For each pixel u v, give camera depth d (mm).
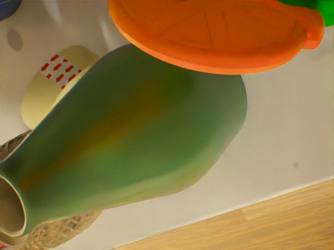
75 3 489
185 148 389
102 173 366
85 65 458
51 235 487
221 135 405
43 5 507
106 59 404
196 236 1611
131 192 382
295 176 434
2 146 506
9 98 563
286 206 1442
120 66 393
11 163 353
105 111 374
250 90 432
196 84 394
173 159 387
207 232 1588
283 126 427
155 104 381
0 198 370
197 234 1607
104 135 368
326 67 398
